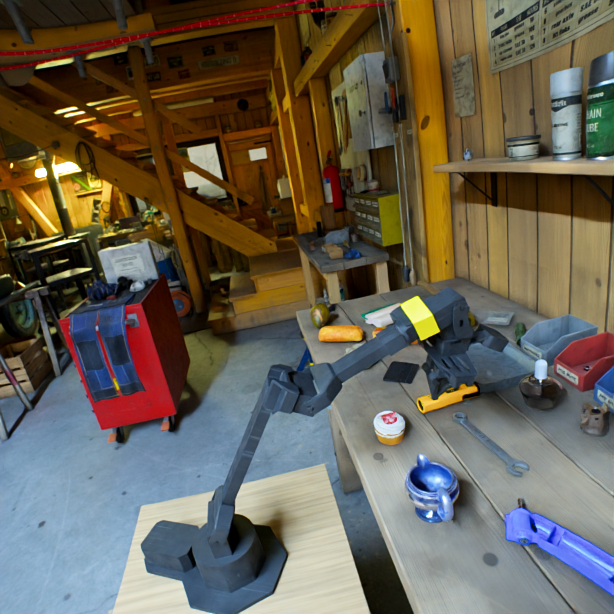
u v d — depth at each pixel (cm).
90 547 176.1
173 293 460.7
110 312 222.4
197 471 216.6
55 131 411.0
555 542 57.2
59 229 735.0
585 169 80.6
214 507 74.2
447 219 176.5
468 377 68.4
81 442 260.2
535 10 104.2
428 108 161.8
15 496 216.8
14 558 178.2
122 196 719.9
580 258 109.5
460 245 175.2
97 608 148.7
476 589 53.8
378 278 232.5
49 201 718.4
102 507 200.3
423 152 166.7
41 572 168.3
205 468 217.8
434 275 183.4
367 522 168.3
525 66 112.5
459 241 175.4
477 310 142.6
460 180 164.2
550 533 56.9
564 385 93.6
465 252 172.3
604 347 99.0
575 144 91.3
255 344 362.0
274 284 393.5
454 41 144.5
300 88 381.6
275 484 99.7
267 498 95.8
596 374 88.8
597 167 77.5
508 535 58.8
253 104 708.8
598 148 82.5
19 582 167.0
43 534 187.4
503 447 79.1
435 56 156.3
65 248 505.2
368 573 145.9
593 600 51.6
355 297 397.4
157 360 237.3
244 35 492.3
